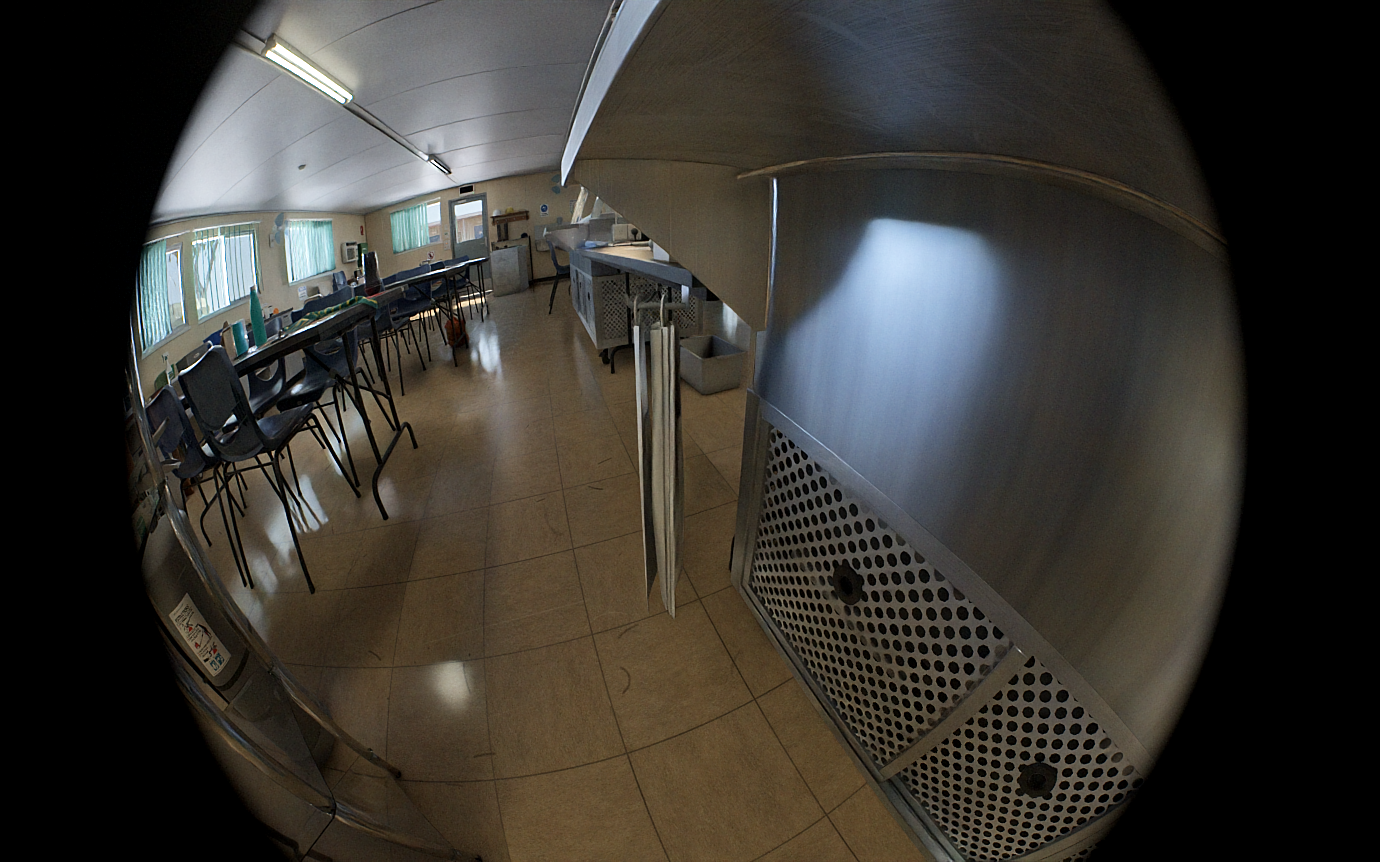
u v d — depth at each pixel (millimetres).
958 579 253
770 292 475
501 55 1688
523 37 1539
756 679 677
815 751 512
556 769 478
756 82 144
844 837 336
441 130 2718
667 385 573
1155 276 57
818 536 558
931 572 295
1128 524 91
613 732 568
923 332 269
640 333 590
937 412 268
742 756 524
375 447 1034
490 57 1661
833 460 419
